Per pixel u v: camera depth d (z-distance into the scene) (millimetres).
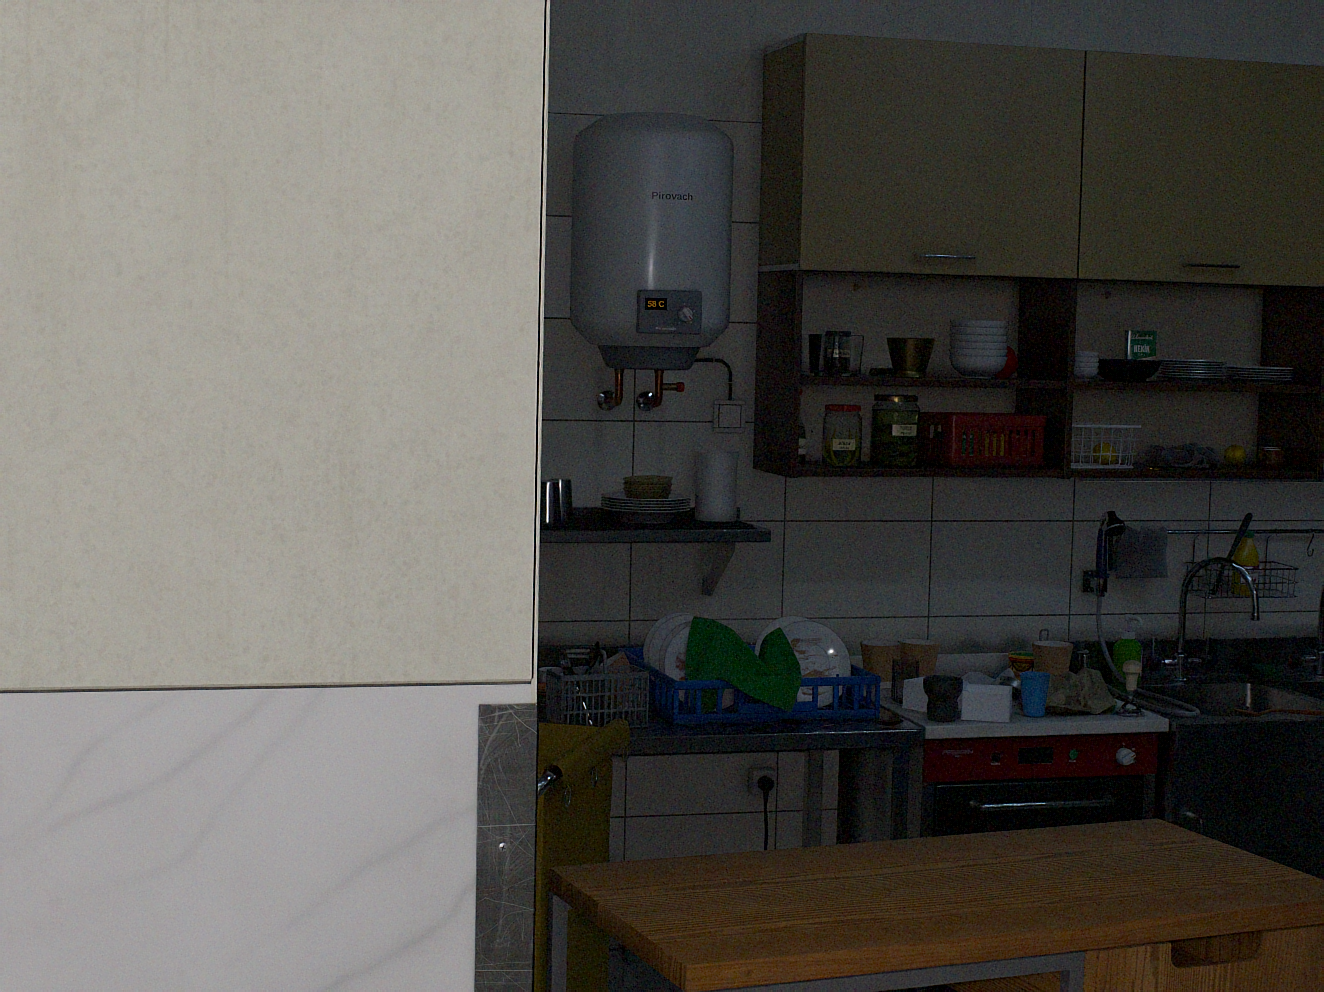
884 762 5185
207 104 1396
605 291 4968
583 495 5345
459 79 1436
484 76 1440
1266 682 5684
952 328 5364
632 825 5447
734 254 5391
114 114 1382
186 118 1394
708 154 4962
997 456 5343
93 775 1414
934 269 5177
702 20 5321
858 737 4830
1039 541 5664
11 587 1391
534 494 1472
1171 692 5619
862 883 3018
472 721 1474
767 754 5523
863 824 5326
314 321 1425
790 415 5152
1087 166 5254
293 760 1446
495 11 1438
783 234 5208
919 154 5143
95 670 1408
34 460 1388
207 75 1395
